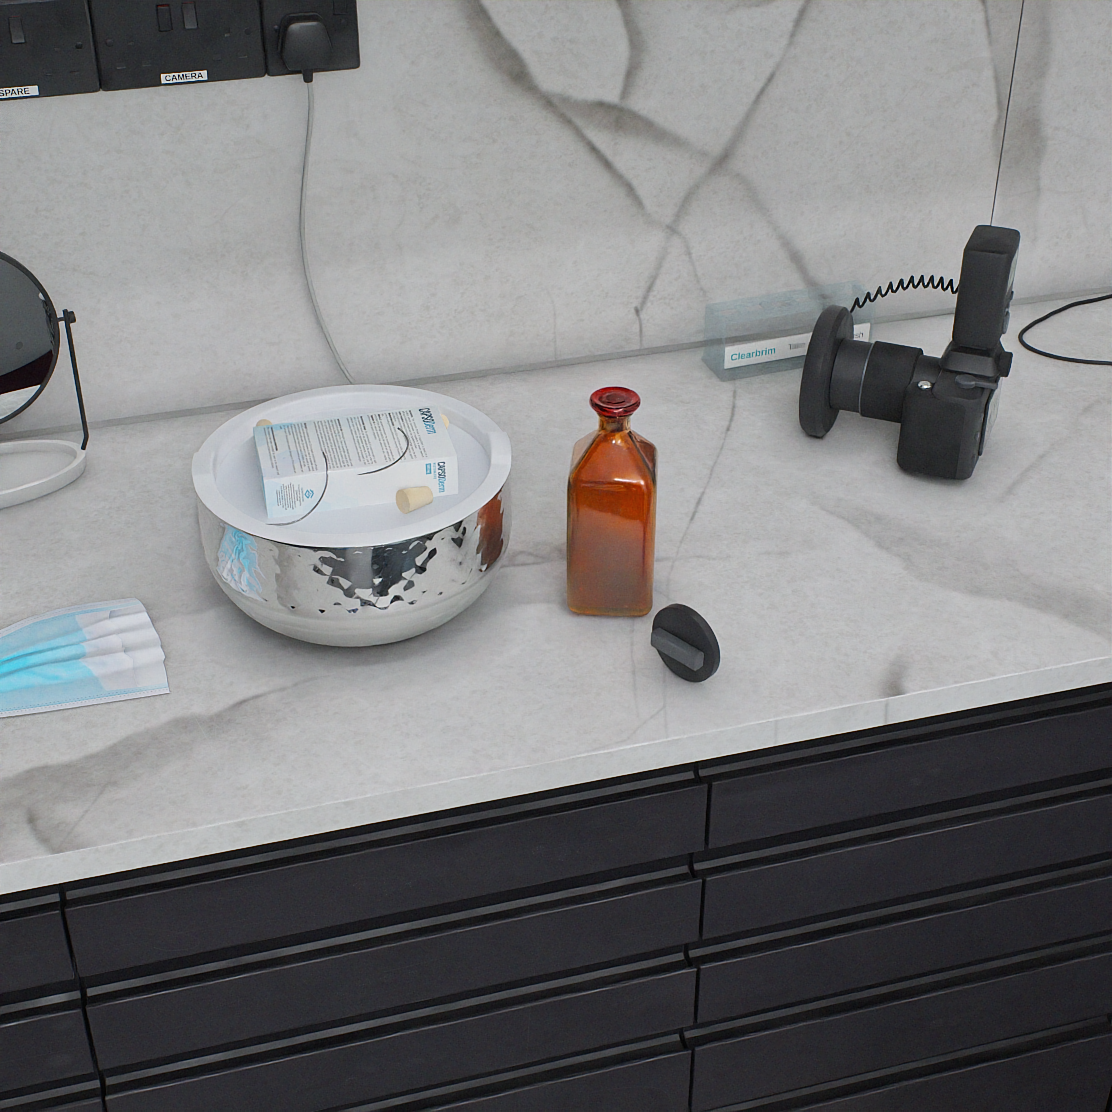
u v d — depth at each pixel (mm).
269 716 1344
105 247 1628
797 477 1640
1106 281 1972
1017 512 1588
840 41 1724
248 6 1538
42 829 1238
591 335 1823
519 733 1327
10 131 1547
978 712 1476
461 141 1670
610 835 1387
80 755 1306
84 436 1642
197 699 1362
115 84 1542
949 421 1579
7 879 1218
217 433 1439
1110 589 1486
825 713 1353
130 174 1598
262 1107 1443
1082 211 1912
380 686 1375
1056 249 1929
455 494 1386
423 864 1347
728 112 1731
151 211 1622
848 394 1649
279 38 1553
